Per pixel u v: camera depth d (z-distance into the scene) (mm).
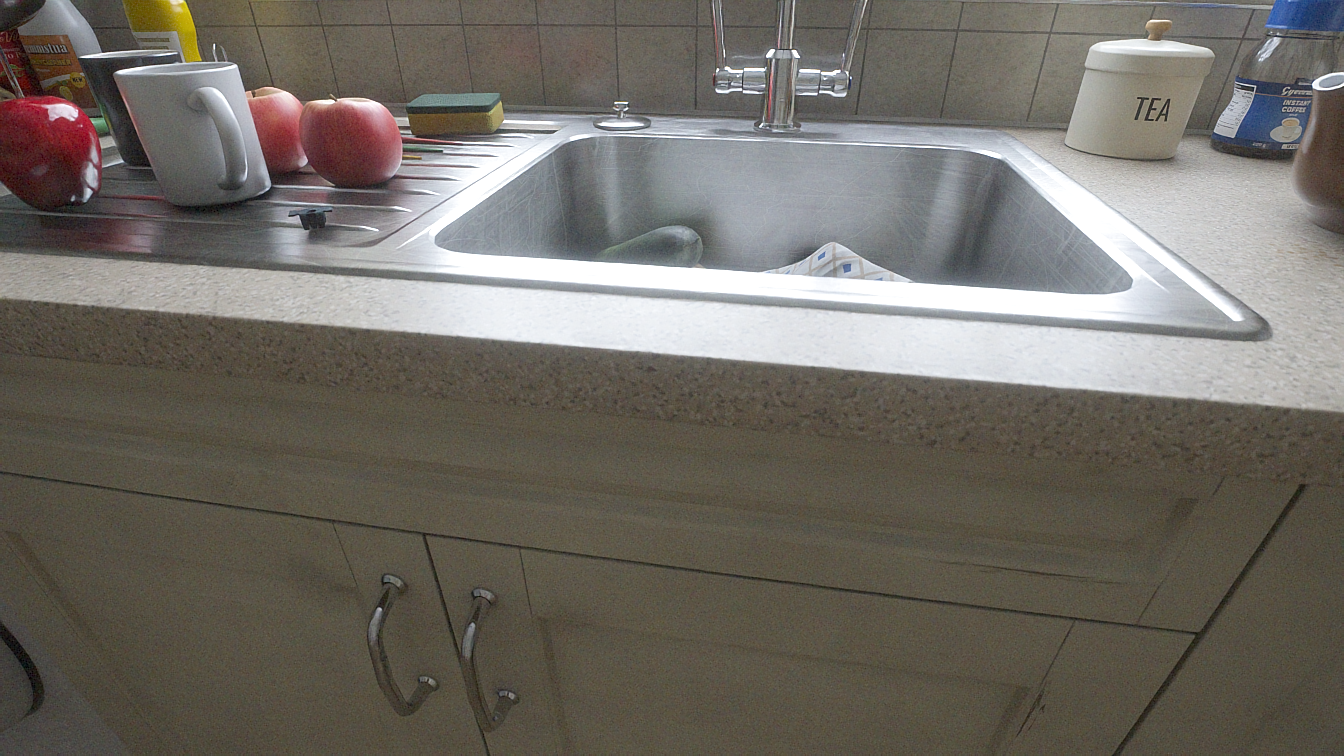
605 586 440
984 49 721
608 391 303
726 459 373
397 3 800
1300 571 338
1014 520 354
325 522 457
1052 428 274
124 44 887
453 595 475
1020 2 691
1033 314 314
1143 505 341
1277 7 586
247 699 629
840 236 712
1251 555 338
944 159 657
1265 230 437
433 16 802
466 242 472
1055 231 476
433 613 492
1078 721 432
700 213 726
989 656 413
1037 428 275
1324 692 389
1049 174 552
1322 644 361
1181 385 265
